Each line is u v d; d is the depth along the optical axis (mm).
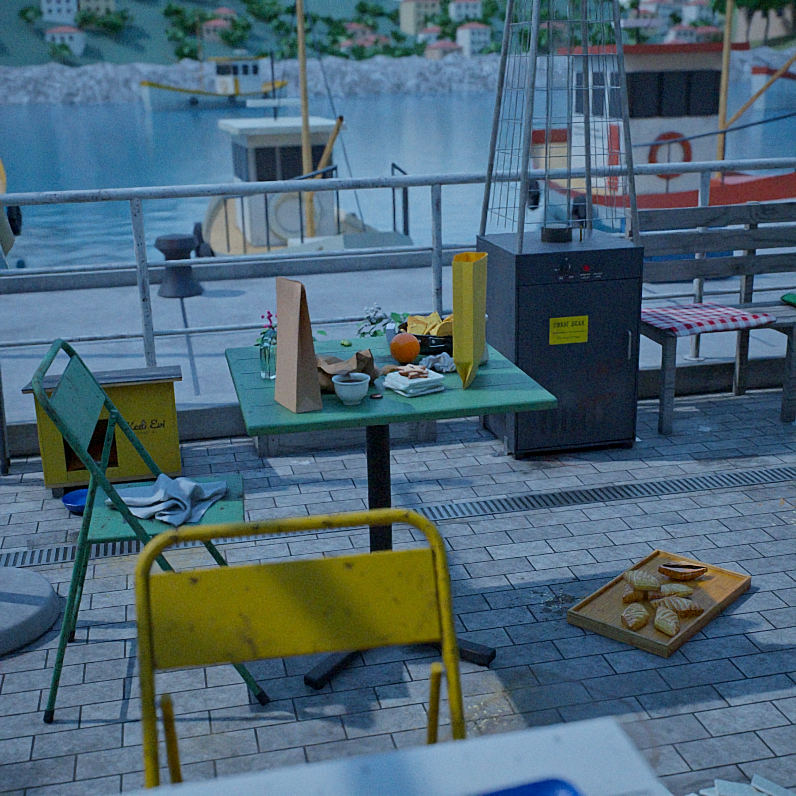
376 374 2573
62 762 2421
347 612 1562
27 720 2580
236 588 1547
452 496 3842
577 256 3977
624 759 1192
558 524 3591
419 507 3744
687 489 3844
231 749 2452
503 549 3418
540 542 3461
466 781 1162
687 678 2688
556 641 2872
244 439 4478
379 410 2404
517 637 2897
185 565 3359
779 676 2687
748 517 3609
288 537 3542
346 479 4022
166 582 1535
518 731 2492
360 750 2438
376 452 2749
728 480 3922
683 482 3907
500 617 3003
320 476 4058
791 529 3511
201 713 2591
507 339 4102
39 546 3520
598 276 4017
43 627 2962
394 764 1193
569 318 4039
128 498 2637
